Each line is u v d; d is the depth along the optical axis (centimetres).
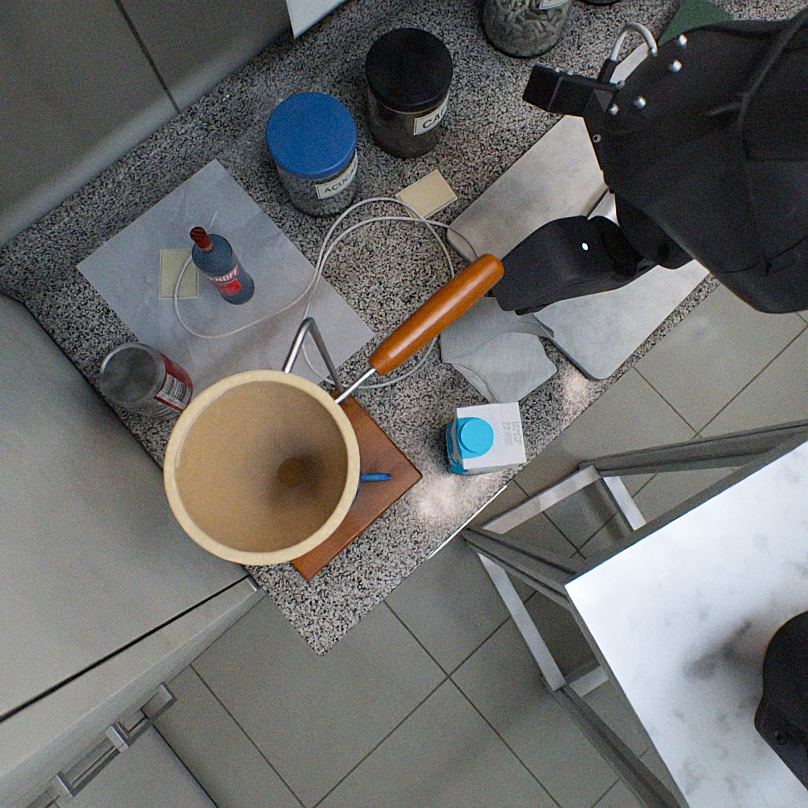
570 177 73.0
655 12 78.2
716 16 74.6
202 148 71.0
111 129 62.3
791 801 59.9
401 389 69.5
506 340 69.9
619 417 159.0
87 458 51.9
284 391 35.2
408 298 71.2
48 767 42.7
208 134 69.8
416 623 149.5
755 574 63.3
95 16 51.6
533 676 148.2
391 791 143.3
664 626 62.2
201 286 70.8
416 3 77.6
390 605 150.1
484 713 146.6
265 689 146.3
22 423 46.0
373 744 144.9
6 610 28.8
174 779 136.2
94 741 77.3
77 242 68.5
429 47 64.6
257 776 143.2
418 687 147.2
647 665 61.6
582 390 69.9
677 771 60.1
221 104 67.5
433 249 72.3
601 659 64.4
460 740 145.4
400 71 64.0
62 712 27.0
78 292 70.4
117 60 56.4
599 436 158.1
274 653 147.7
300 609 65.3
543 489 155.5
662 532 63.8
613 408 159.4
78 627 32.7
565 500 155.2
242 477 39.7
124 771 124.7
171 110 66.0
